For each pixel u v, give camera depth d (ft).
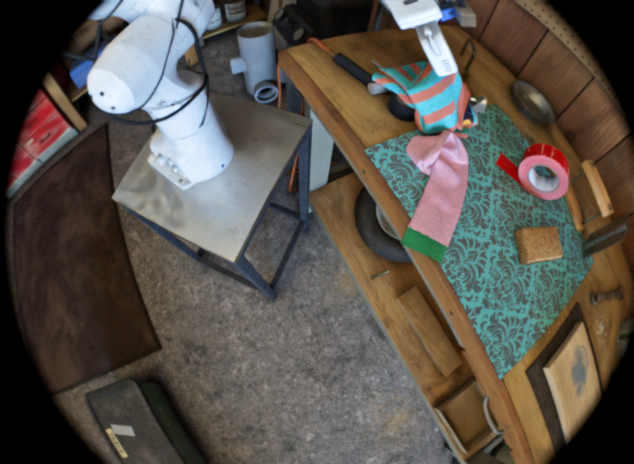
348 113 1.657
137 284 4.020
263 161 2.011
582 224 1.501
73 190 4.420
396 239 3.643
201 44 5.835
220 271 3.791
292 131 2.110
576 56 1.274
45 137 4.034
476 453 2.768
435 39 1.025
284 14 2.844
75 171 4.564
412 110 1.564
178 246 3.120
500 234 1.471
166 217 1.831
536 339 1.281
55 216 4.198
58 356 3.307
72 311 3.668
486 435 2.755
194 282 4.130
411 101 1.561
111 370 3.460
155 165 1.923
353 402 3.731
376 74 1.623
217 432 3.393
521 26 1.602
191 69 5.603
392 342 3.465
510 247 1.450
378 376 3.880
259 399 3.652
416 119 1.562
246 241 1.853
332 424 3.596
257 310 4.082
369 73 1.688
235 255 1.787
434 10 0.865
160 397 3.225
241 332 3.959
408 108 1.566
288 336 3.996
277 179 1.976
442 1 2.191
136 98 0.913
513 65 1.992
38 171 4.521
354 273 3.567
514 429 1.104
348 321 4.124
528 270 1.413
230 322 3.991
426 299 3.516
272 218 4.542
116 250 4.140
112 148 4.804
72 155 4.691
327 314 4.138
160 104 1.145
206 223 1.839
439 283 1.392
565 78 1.526
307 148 2.426
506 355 1.249
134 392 2.705
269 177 1.974
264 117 2.142
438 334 3.258
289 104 4.260
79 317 3.660
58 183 4.443
